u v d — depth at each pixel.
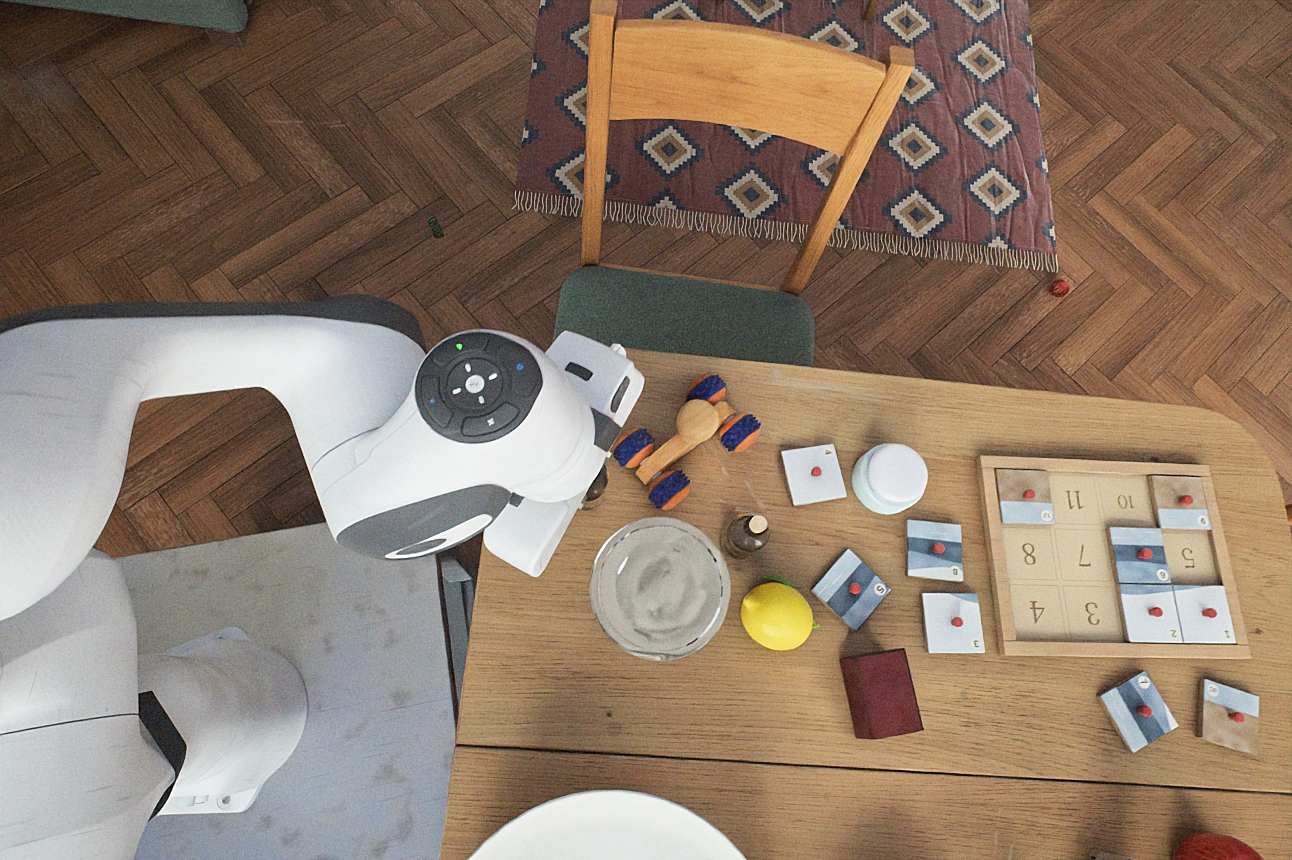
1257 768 0.809
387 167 1.773
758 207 1.844
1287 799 0.802
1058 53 2.110
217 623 0.865
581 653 0.771
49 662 0.491
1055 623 0.829
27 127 1.706
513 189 1.791
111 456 0.343
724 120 1.019
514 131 1.841
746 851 0.731
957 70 2.044
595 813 0.693
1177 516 0.875
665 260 1.776
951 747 0.782
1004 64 2.068
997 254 1.882
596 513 0.817
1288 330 1.906
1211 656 0.829
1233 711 0.816
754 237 1.822
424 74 1.863
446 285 1.697
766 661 0.788
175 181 1.704
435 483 0.468
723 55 0.916
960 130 1.982
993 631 0.824
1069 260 1.900
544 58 1.912
